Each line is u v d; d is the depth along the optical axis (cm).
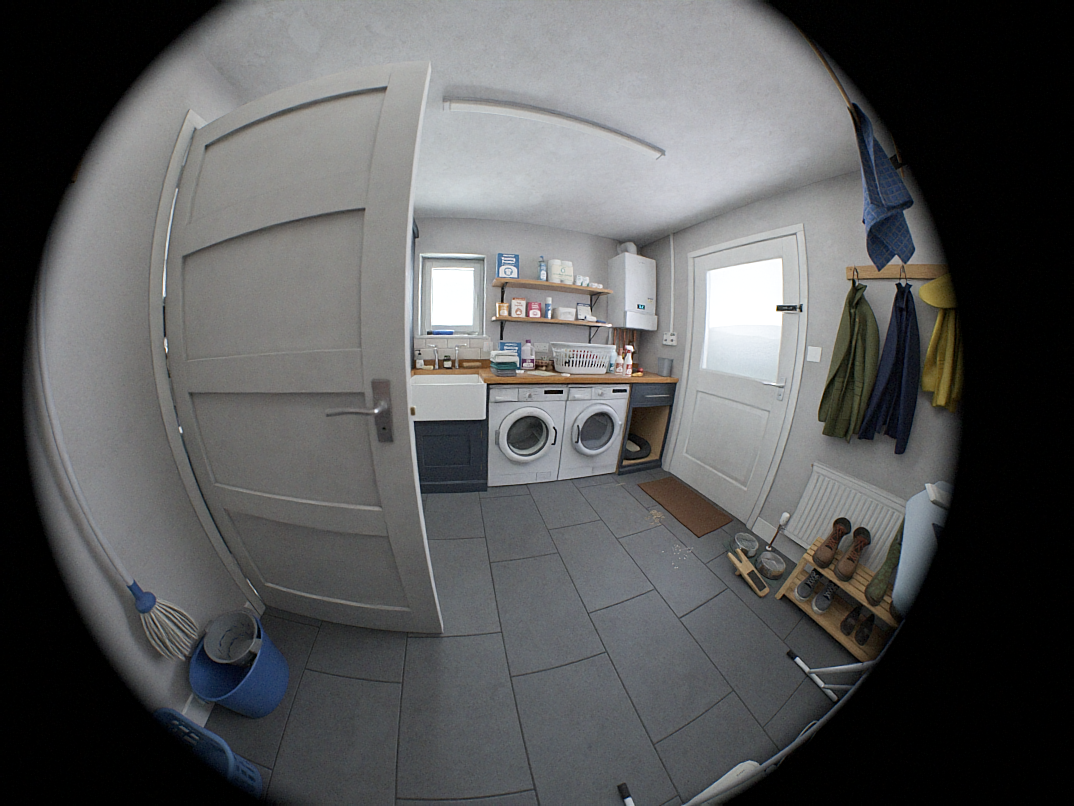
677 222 153.7
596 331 220.5
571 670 57.6
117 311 21.3
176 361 41.8
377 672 53.2
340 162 40.2
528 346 212.5
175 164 23.7
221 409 48.5
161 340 37.5
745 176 74.6
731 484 130.2
